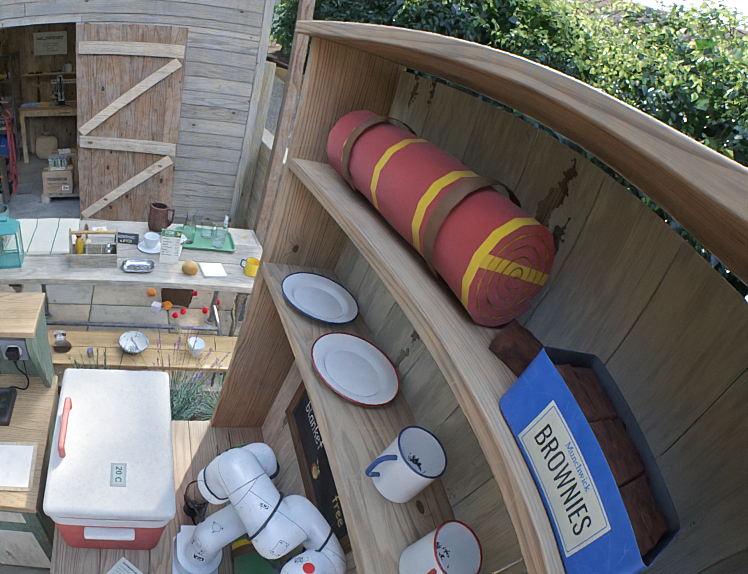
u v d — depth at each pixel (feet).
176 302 9.872
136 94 8.332
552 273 0.926
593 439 0.480
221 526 2.679
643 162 0.230
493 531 1.165
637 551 0.280
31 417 3.892
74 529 2.925
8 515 3.520
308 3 4.309
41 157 17.836
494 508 1.188
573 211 0.765
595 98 0.264
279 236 2.595
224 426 4.383
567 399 0.574
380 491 1.513
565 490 0.544
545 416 0.643
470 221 0.926
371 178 1.440
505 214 0.821
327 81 1.762
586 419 0.560
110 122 9.055
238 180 10.526
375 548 1.354
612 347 0.659
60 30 13.966
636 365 0.549
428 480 1.314
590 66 3.453
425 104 1.498
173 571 3.266
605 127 0.271
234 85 8.481
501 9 5.393
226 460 2.068
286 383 3.721
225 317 9.751
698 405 0.282
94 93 8.527
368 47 1.263
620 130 0.235
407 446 1.564
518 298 0.961
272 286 2.567
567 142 5.266
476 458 1.346
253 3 6.755
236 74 8.251
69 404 3.082
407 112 1.669
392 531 1.400
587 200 0.683
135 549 3.382
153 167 9.729
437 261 1.134
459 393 0.924
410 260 1.344
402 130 1.359
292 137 2.091
